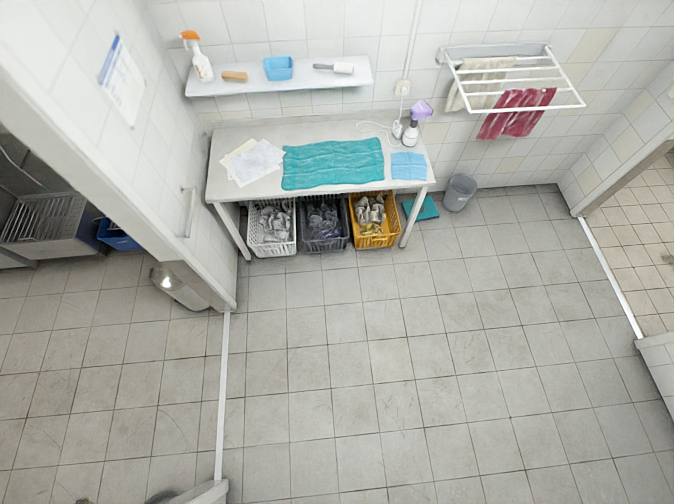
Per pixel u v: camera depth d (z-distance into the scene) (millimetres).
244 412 2126
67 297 2485
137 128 1278
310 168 1914
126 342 2330
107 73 1106
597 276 2564
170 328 2377
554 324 2389
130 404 2146
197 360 2275
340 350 2306
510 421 2101
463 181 2745
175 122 1641
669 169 3075
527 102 1622
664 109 1986
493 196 2918
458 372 2238
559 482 1949
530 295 2492
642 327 2378
